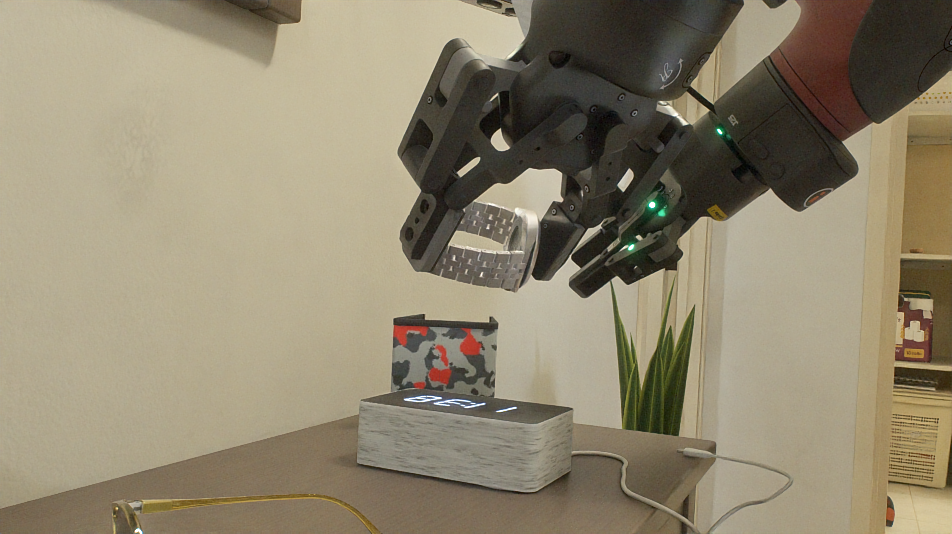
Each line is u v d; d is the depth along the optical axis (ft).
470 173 1.184
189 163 2.154
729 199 2.075
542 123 1.166
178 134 2.115
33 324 1.770
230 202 2.300
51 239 1.799
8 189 1.703
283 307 2.534
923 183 14.900
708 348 9.377
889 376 9.005
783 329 9.052
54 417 1.828
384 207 3.037
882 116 1.915
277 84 2.457
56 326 1.821
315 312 2.684
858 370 8.717
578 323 5.201
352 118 2.821
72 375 1.864
